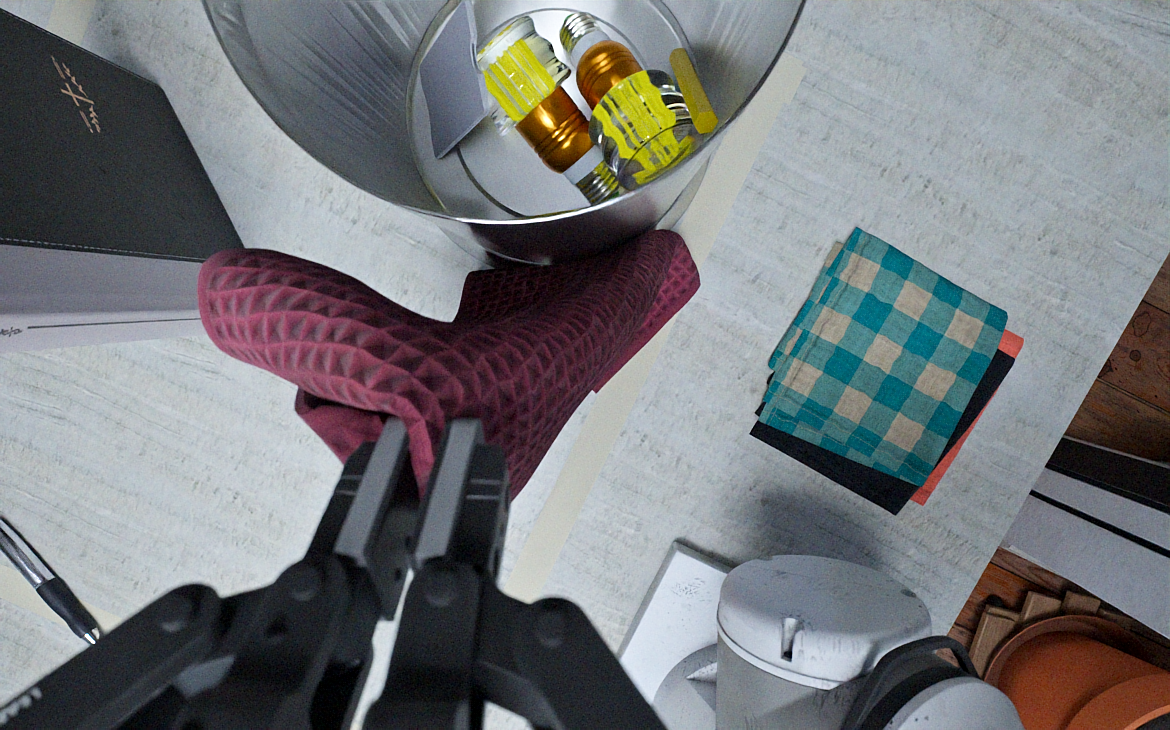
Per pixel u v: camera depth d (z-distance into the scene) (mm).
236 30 210
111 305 300
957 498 451
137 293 320
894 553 457
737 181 430
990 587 1249
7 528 470
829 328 428
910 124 423
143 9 430
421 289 446
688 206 432
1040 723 1039
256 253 198
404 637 96
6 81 299
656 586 450
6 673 490
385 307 169
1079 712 961
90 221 311
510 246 289
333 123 278
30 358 461
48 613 483
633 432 453
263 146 438
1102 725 920
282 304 168
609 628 470
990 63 417
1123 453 1030
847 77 421
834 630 252
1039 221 427
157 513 471
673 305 436
